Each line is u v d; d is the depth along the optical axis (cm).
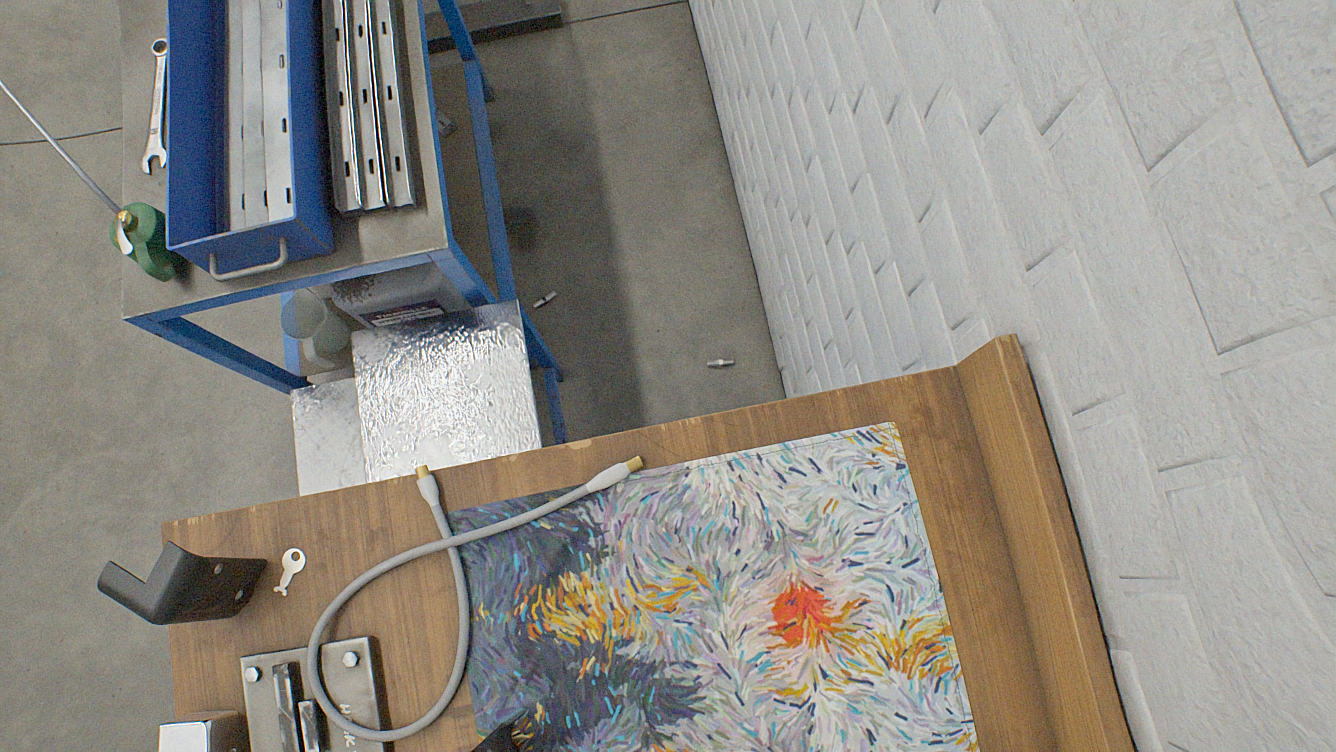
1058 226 47.1
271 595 58.5
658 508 59.0
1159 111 35.7
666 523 58.7
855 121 81.7
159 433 155.1
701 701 55.6
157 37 105.0
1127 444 44.0
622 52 172.3
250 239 87.4
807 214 107.7
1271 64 30.1
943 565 57.4
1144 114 36.8
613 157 166.2
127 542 149.8
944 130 60.7
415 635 57.5
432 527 59.4
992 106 52.0
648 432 60.6
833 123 88.3
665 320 157.0
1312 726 35.4
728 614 57.0
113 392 157.6
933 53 59.5
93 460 154.2
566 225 162.8
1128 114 38.0
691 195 163.4
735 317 156.7
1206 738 41.5
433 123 100.8
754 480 59.3
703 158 165.4
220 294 94.9
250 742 54.8
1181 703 42.7
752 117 131.5
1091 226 43.6
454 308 131.3
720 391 153.1
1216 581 38.1
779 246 130.6
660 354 155.3
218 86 102.3
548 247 161.7
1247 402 33.7
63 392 158.0
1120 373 44.1
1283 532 33.8
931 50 59.7
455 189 149.1
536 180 165.5
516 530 59.0
